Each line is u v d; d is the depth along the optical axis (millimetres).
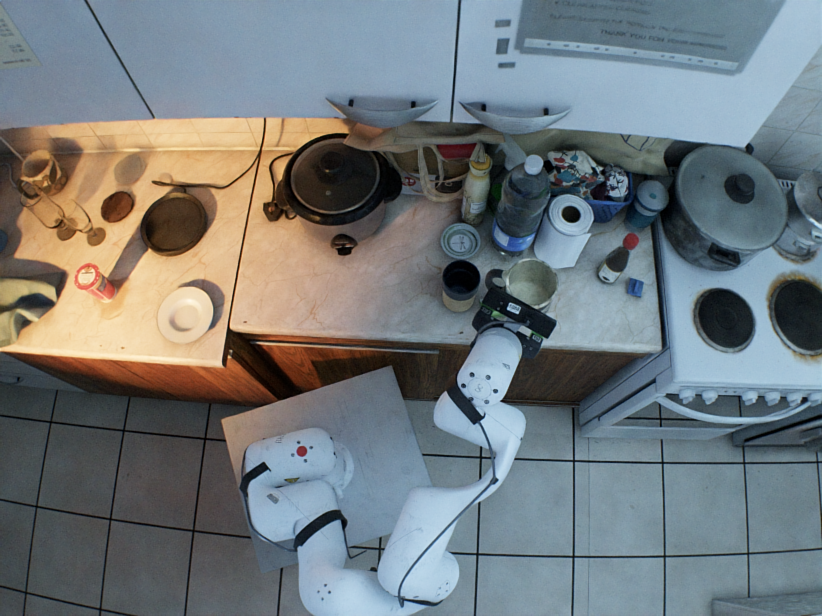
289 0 690
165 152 1530
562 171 1268
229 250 1424
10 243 1449
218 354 1335
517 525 2004
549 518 2009
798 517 1975
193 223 1434
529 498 2034
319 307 1370
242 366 1506
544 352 1430
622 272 1321
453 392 861
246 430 1393
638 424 1787
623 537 1979
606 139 1236
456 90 841
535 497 2035
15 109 887
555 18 691
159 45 763
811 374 1255
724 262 1194
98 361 1569
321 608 850
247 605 1919
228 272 1404
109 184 1501
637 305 1361
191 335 1334
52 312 1377
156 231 1429
